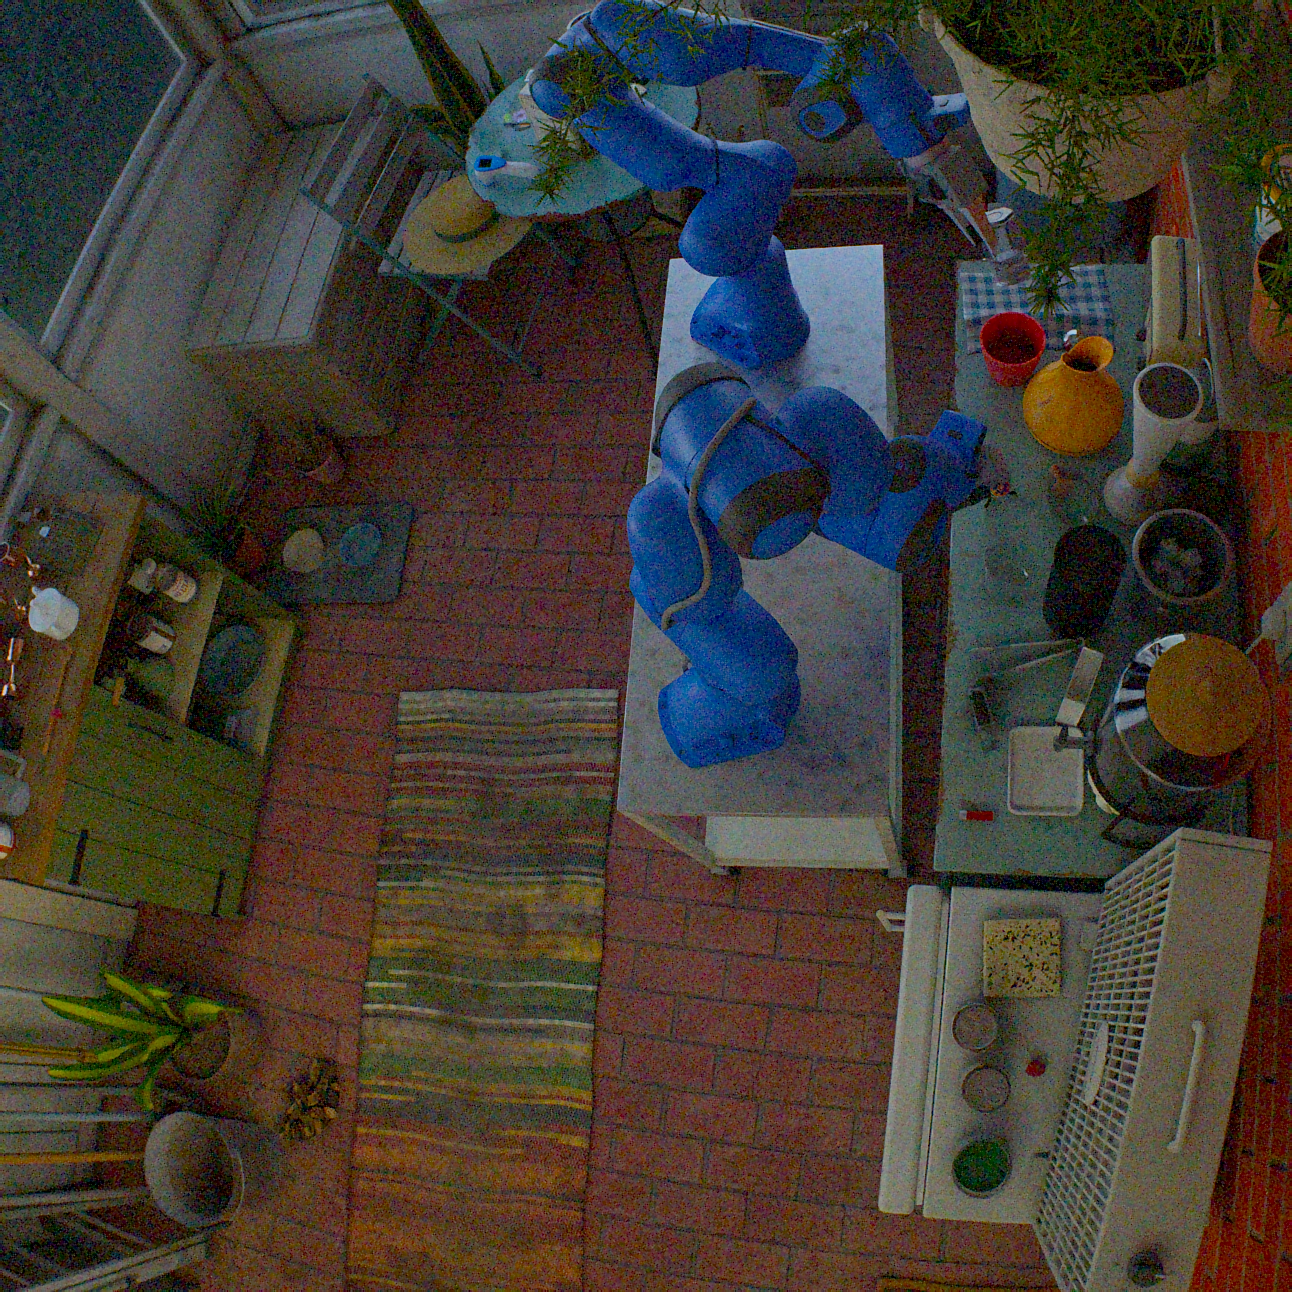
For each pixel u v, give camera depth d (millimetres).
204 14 2618
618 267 3134
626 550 2734
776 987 2227
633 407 2912
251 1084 2308
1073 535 1440
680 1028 2222
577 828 2445
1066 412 1595
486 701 2616
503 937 2367
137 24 2463
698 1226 2030
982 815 1464
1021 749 1503
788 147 3045
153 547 2314
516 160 2408
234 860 2426
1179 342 1582
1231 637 1514
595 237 2673
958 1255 1916
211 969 2449
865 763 1557
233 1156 1994
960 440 1411
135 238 2477
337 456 2949
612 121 1515
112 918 2440
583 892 2379
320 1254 2103
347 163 2820
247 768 2494
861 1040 2148
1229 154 316
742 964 2260
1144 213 2414
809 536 1725
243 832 2468
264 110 2965
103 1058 2018
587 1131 2147
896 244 2990
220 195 2845
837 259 1948
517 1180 2123
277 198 2821
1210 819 1412
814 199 3114
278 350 2603
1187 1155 843
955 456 1381
